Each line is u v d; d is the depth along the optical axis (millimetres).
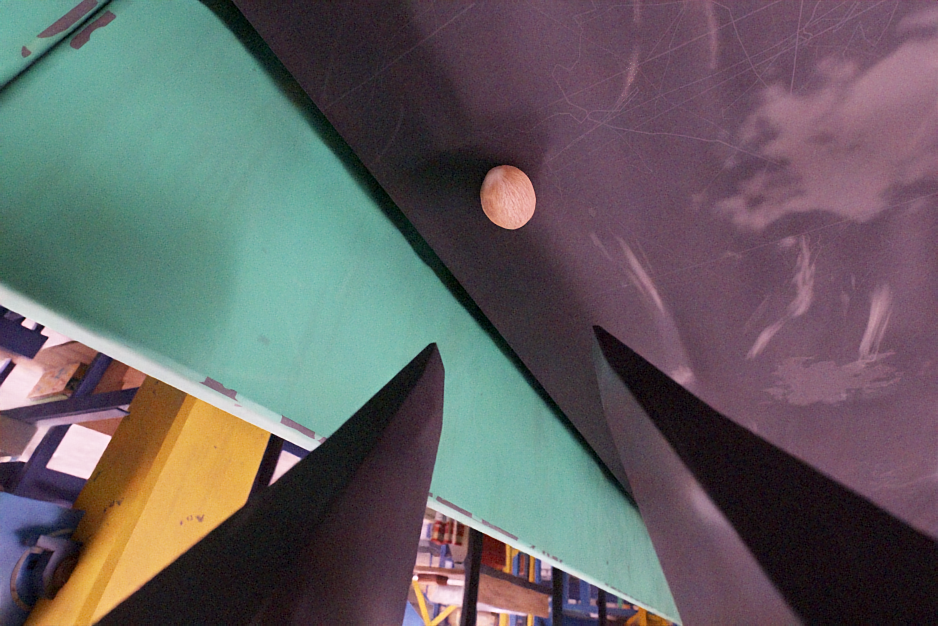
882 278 203
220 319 131
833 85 139
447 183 187
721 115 151
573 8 130
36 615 654
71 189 104
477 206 195
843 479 415
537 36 137
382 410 85
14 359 1787
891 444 344
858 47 130
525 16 133
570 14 131
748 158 162
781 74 138
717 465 59
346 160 195
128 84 119
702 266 210
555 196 186
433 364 107
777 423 336
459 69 148
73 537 717
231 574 55
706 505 56
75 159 106
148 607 52
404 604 86
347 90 158
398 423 85
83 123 109
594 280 226
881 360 255
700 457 61
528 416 329
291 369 150
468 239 212
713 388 303
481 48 142
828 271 204
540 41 138
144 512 697
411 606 4144
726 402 317
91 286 104
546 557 316
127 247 112
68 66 108
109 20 118
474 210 197
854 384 279
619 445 95
